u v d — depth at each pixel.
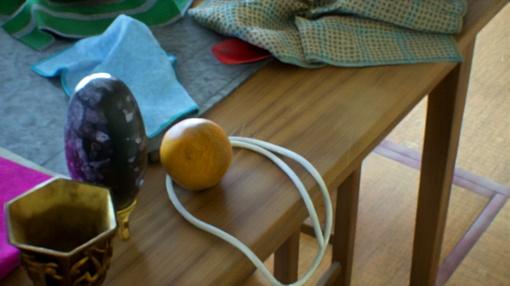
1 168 1.012
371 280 1.899
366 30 1.235
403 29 1.253
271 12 1.236
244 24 1.199
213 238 0.953
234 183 1.018
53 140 1.065
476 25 1.280
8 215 0.825
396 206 2.070
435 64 1.202
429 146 1.509
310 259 1.942
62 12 1.255
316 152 1.061
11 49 1.207
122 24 1.160
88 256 0.817
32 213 0.848
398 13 1.228
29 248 0.794
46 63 1.179
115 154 0.880
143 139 0.901
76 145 0.880
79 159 0.885
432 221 1.586
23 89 1.140
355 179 1.619
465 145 2.238
